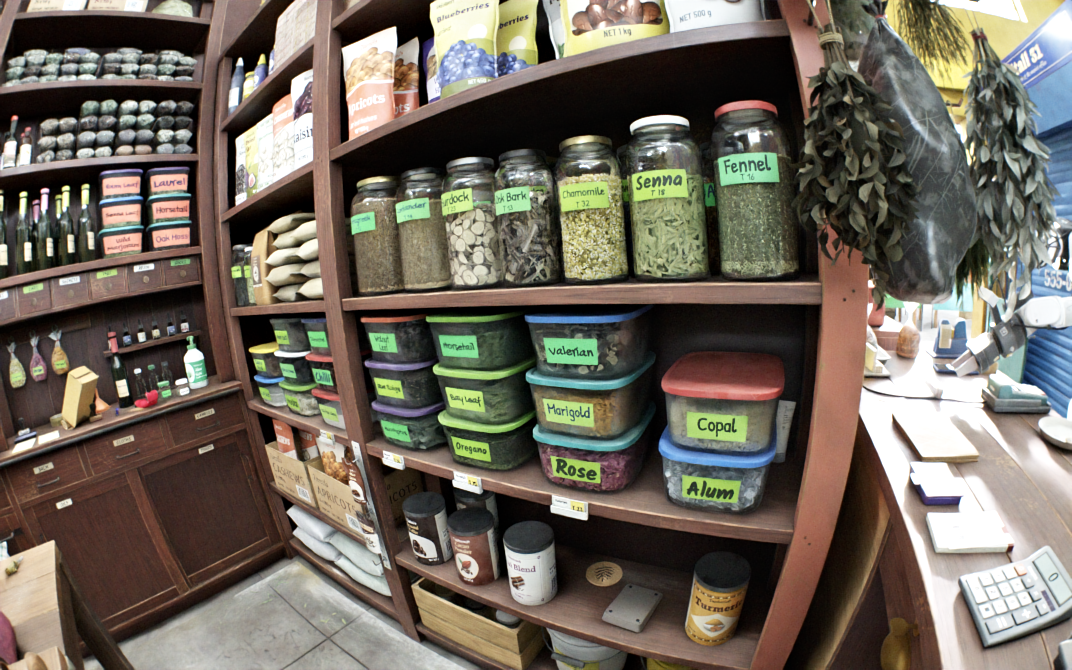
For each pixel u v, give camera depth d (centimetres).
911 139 36.0
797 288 51.1
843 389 49.0
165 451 122.0
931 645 19.3
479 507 111.3
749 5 46.3
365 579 137.7
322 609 137.2
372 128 91.8
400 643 123.1
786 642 57.6
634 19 55.7
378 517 114.3
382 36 88.9
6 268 68.1
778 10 59.4
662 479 80.1
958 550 26.9
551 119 86.8
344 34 93.7
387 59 89.1
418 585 118.8
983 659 13.3
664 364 93.6
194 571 126.9
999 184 34.2
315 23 91.5
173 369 152.2
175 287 134.5
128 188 111.2
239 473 152.9
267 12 109.6
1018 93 23.8
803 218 41.8
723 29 47.3
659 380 95.0
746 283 55.0
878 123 30.0
